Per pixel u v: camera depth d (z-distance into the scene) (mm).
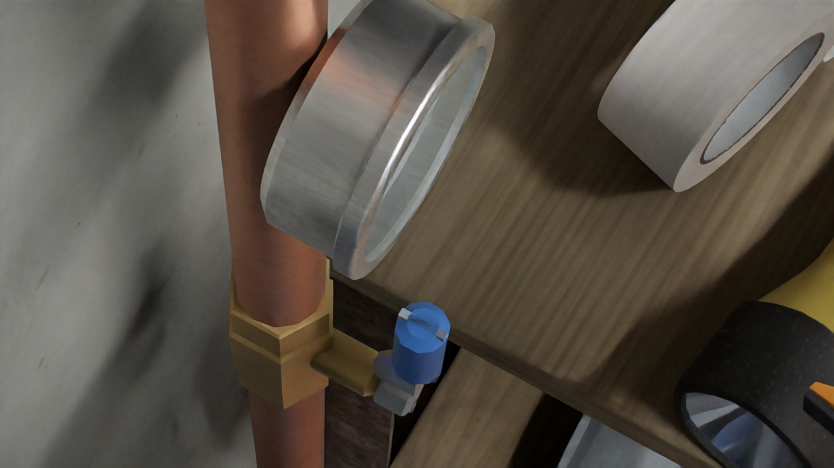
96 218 575
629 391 750
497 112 788
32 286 552
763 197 780
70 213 551
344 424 1024
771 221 776
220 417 887
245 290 570
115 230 598
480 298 760
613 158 783
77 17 480
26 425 614
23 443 620
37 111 487
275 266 541
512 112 788
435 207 773
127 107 550
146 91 559
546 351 754
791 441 686
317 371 633
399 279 762
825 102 796
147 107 567
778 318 705
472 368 1462
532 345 755
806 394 440
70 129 516
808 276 726
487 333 756
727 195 780
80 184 546
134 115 560
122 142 562
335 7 707
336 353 618
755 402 686
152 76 557
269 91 440
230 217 526
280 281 553
